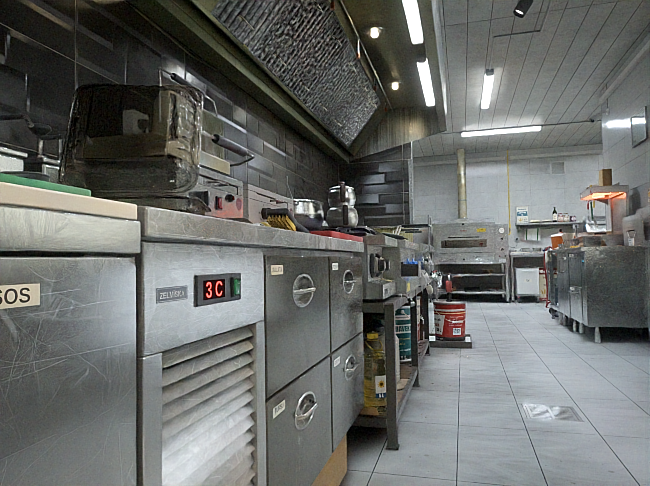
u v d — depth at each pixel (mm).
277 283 1046
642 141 4821
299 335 1175
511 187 9495
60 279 483
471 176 9702
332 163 4371
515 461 1883
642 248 4346
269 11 2211
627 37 4705
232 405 859
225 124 2383
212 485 776
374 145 4489
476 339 4752
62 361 482
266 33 2296
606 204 6110
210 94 2247
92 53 1528
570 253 5047
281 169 3113
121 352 565
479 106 6753
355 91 3595
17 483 430
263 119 2849
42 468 456
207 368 791
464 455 1949
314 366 1297
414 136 4394
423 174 9956
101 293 537
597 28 4509
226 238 814
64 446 482
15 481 429
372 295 2082
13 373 430
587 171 9144
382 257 2477
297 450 1139
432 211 9884
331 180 4323
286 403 1078
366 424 2067
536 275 8473
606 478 1724
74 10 1461
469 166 9719
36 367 453
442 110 3735
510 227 9388
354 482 1729
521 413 2463
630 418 2358
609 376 3191
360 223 4509
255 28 2212
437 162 9847
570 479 1722
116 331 558
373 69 3479
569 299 5132
